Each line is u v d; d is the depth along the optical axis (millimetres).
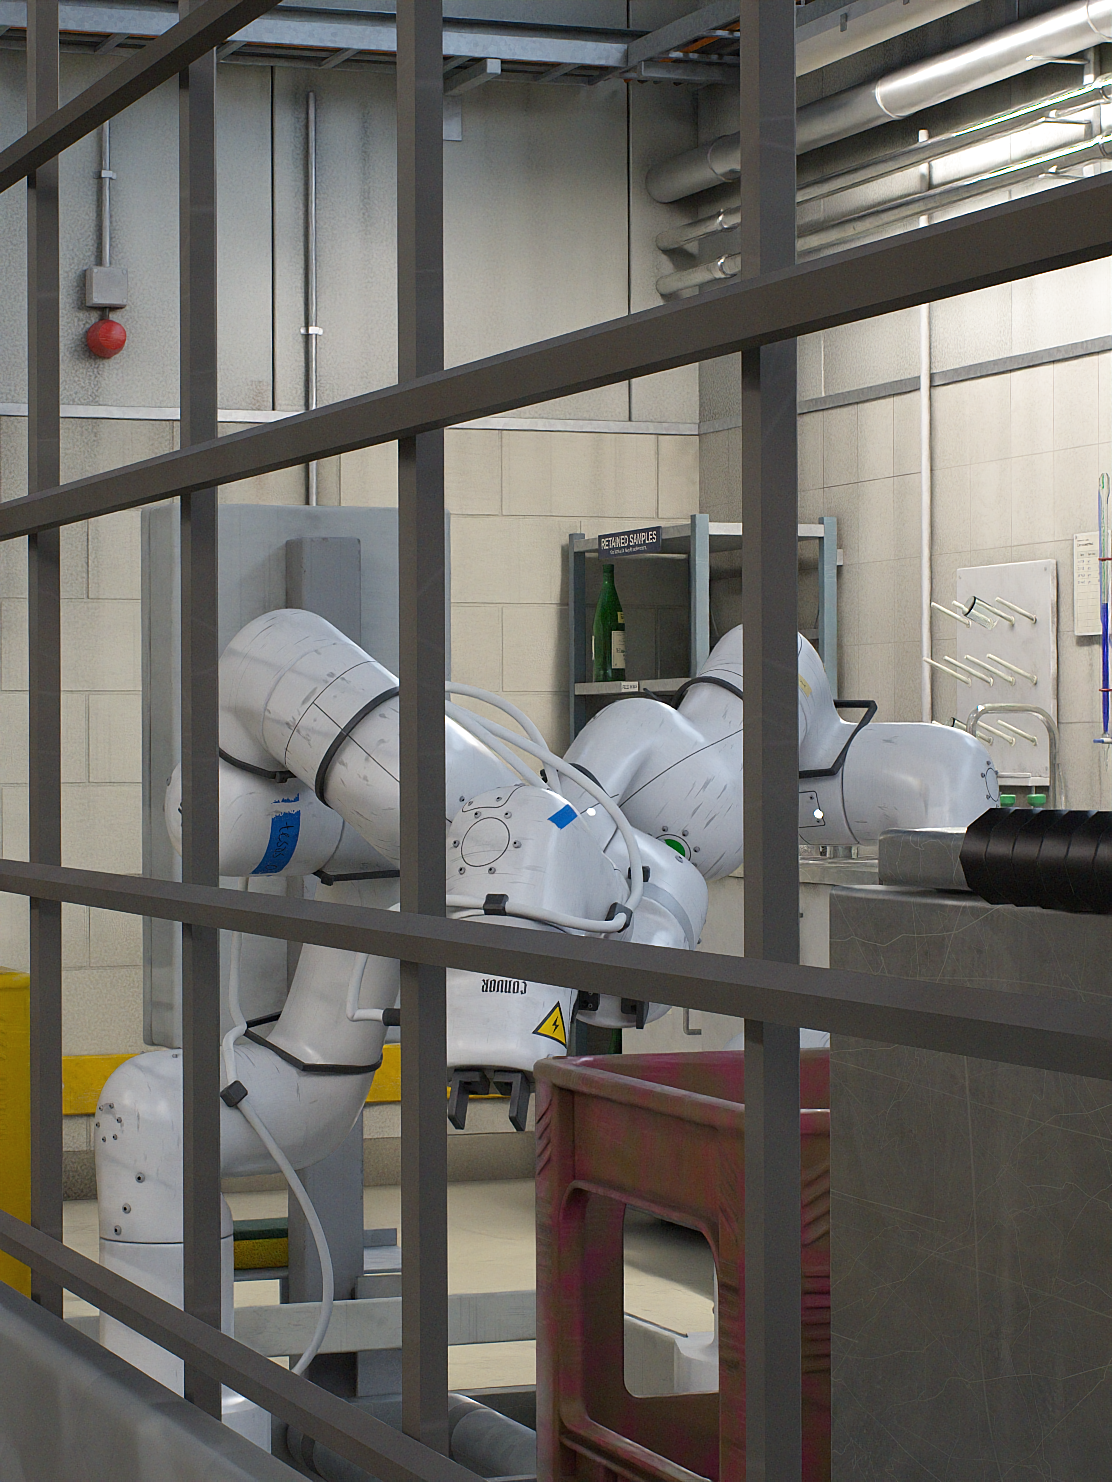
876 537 8841
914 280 143
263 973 2908
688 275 9614
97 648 9280
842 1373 1202
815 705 2299
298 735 2012
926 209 8322
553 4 9728
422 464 213
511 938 188
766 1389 166
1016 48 7842
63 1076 9224
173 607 2884
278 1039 2220
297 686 2020
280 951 2913
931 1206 1141
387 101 9561
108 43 9104
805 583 9229
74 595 9259
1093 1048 130
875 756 2310
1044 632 8000
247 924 233
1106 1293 1037
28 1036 2402
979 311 8331
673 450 9847
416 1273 212
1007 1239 1093
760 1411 166
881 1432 1175
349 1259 2880
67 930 9250
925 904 1144
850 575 8980
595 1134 1721
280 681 2029
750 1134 166
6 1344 278
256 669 2042
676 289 9732
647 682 9171
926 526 8537
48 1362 265
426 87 213
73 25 8917
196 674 260
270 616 2063
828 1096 1830
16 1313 281
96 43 9193
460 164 9633
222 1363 238
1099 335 7810
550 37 9720
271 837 2082
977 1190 1111
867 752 2315
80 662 9264
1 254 9195
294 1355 2782
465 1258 8176
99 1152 2149
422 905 212
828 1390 1515
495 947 188
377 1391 2862
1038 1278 1075
